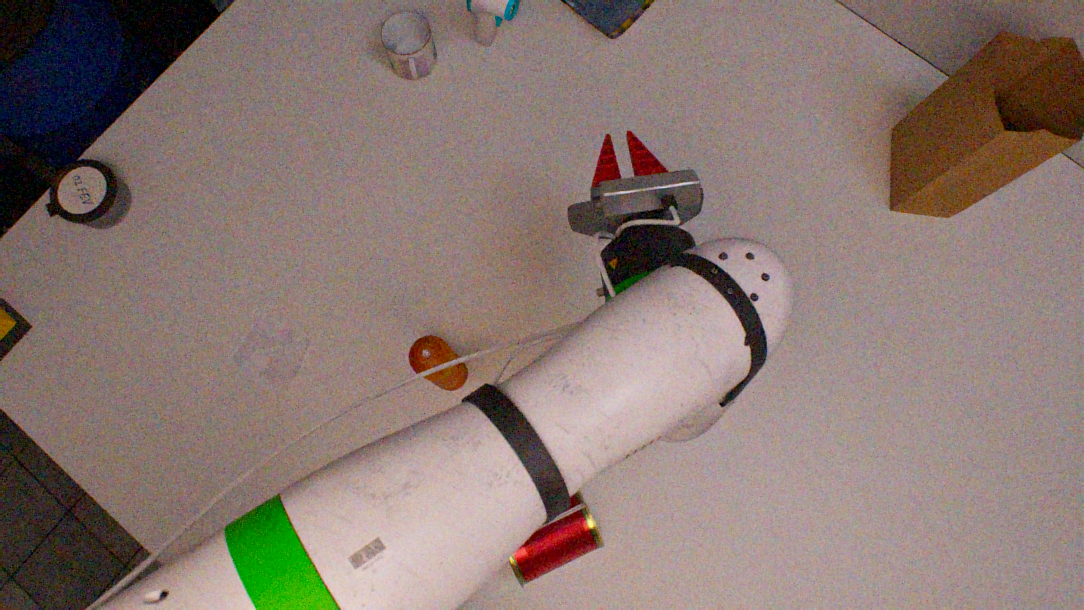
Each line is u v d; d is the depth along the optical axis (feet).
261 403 3.228
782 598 3.028
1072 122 2.633
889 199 3.412
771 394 3.216
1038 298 3.300
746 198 3.419
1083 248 3.351
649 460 3.158
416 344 2.616
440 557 1.256
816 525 3.092
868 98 3.527
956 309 3.293
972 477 3.128
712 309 1.546
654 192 2.079
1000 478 3.126
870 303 3.303
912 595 3.025
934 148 3.008
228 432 3.201
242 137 3.511
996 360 3.240
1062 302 3.295
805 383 3.225
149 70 5.244
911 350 3.253
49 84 4.458
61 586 5.380
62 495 5.526
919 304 3.299
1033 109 2.870
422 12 3.653
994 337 3.263
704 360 1.518
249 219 3.418
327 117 3.530
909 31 3.493
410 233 3.396
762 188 3.429
